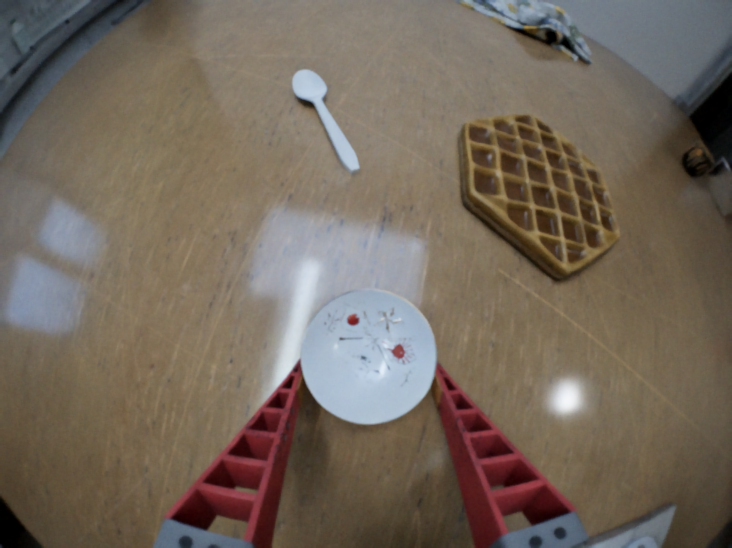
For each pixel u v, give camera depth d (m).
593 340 0.188
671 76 0.414
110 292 0.171
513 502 0.075
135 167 0.210
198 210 0.198
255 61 0.268
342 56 0.277
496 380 0.175
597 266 0.211
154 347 0.163
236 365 0.166
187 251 0.187
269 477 0.079
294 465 0.149
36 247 0.174
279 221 0.200
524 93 0.287
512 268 0.202
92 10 0.336
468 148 0.214
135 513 0.119
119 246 0.184
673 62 0.367
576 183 0.222
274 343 0.173
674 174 0.296
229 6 0.342
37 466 0.105
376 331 0.165
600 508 0.140
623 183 0.256
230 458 0.083
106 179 0.204
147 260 0.182
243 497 0.069
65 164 0.209
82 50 0.415
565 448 0.159
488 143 0.226
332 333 0.158
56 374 0.142
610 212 0.212
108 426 0.139
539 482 0.073
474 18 0.367
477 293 0.193
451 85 0.272
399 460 0.155
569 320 0.192
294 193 0.208
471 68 0.292
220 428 0.152
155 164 0.211
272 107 0.239
